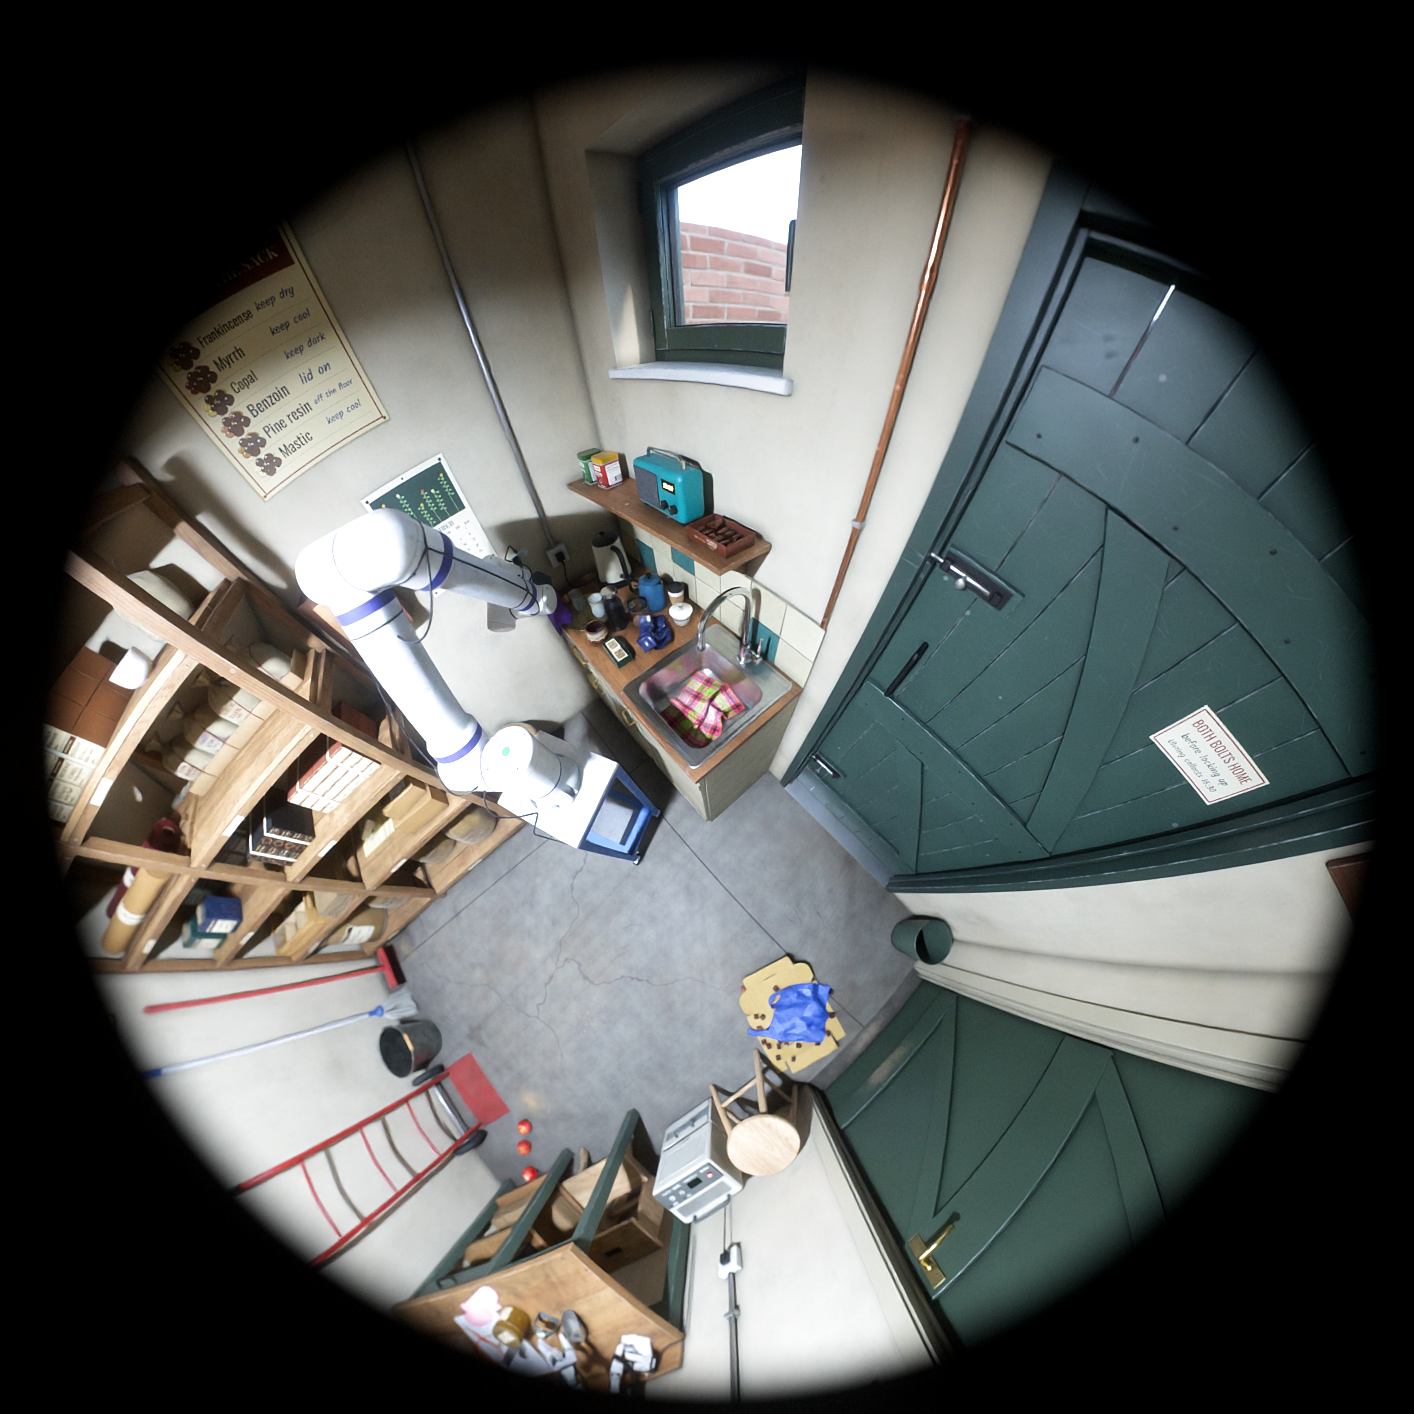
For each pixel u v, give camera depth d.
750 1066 1.159
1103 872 0.445
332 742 0.699
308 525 0.478
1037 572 0.386
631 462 0.940
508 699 1.569
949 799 0.913
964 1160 0.391
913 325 0.223
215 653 0.270
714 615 1.221
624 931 1.488
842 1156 0.619
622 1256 0.405
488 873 1.598
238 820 0.423
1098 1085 0.295
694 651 1.182
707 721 1.178
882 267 0.189
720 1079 1.128
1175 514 0.162
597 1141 0.932
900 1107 0.718
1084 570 0.317
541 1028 1.219
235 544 0.334
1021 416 0.249
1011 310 0.142
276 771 0.491
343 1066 0.647
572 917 1.512
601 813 1.465
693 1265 0.375
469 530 0.886
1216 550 0.136
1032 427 0.248
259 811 0.569
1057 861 0.601
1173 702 0.270
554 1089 1.060
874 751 1.107
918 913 1.421
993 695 0.601
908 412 0.334
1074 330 0.131
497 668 1.394
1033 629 0.447
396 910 1.358
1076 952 0.598
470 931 1.434
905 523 0.474
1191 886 0.262
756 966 1.404
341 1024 0.744
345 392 0.343
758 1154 0.687
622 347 0.597
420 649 0.547
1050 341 0.160
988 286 0.140
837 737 1.250
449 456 0.670
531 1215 0.479
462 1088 0.983
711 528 0.785
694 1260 0.395
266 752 0.486
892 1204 0.387
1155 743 0.319
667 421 0.694
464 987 1.279
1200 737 0.242
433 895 1.413
